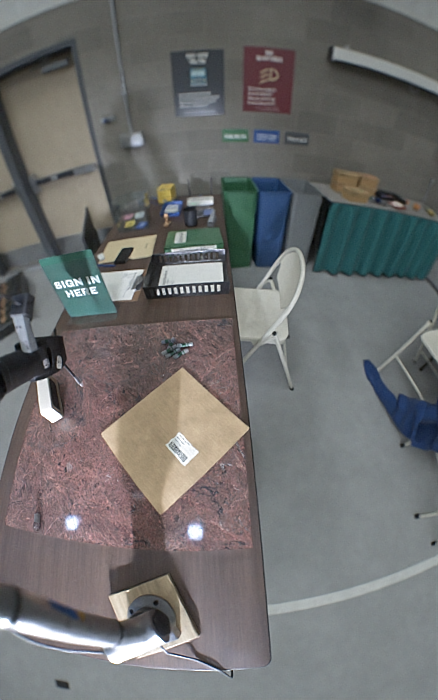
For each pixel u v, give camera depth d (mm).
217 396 680
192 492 527
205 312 885
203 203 1548
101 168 1817
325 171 1974
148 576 410
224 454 583
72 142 1650
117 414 645
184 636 323
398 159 1773
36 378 418
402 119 1441
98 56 1022
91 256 691
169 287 895
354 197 1710
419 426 1188
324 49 1066
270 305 1342
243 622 352
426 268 2142
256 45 1086
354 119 1530
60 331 848
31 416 630
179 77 1276
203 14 872
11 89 1066
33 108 1281
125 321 867
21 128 1388
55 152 1681
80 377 718
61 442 588
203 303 915
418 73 1053
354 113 1484
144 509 499
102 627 203
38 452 565
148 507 502
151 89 1329
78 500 499
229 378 715
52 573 385
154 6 780
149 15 833
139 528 472
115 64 1107
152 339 808
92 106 1347
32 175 1761
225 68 1241
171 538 462
